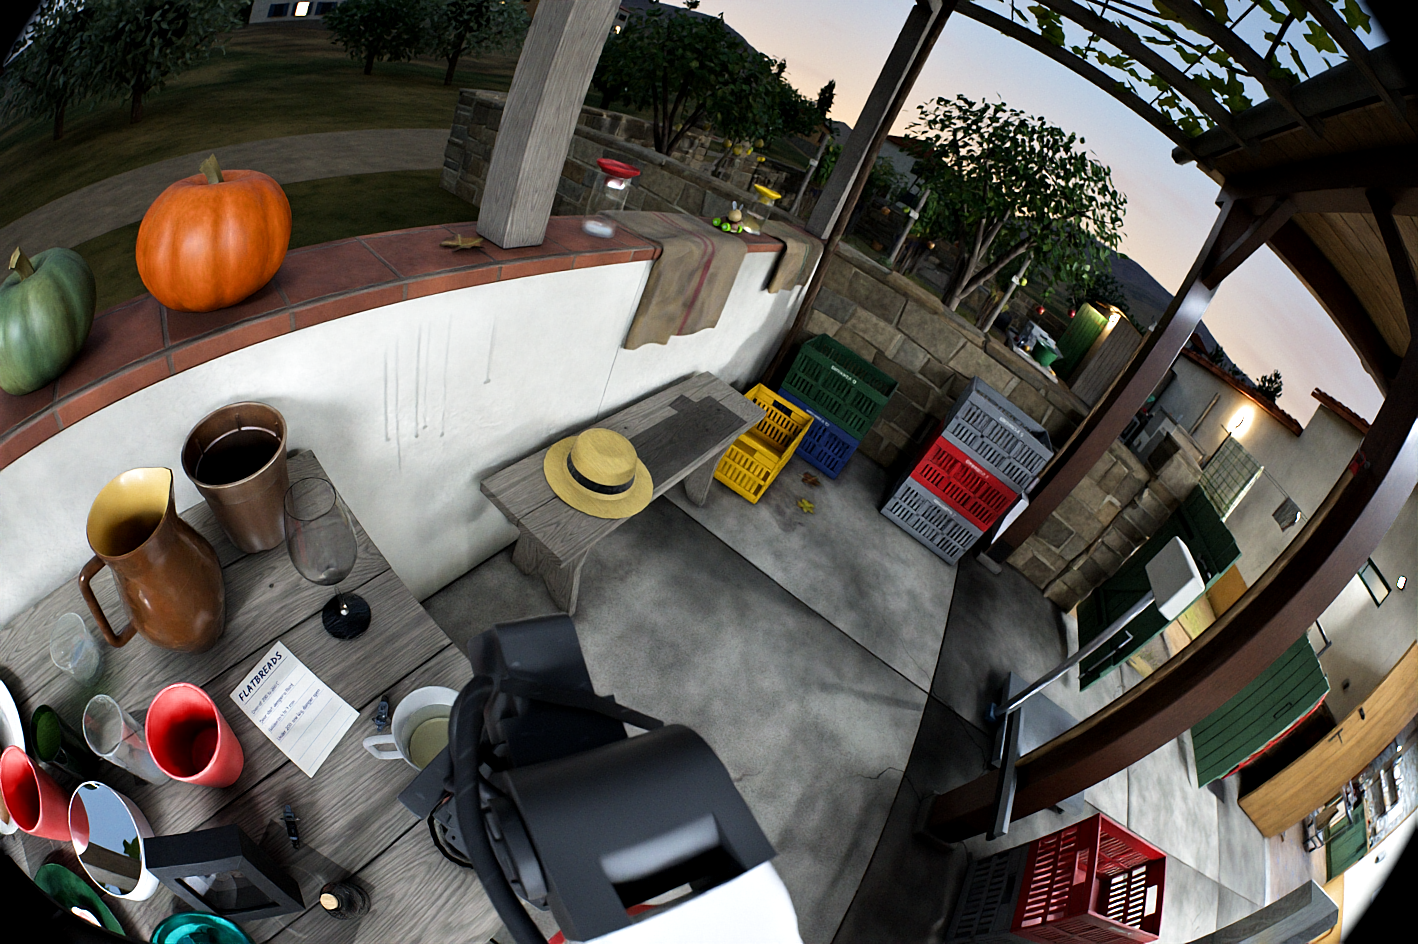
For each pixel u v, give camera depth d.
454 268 0.756
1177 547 1.108
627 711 0.195
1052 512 2.225
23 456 0.169
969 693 1.761
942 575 2.313
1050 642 2.217
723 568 1.844
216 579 0.364
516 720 0.172
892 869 1.097
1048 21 1.309
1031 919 0.713
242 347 0.472
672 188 2.903
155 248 0.300
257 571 0.478
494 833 0.212
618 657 1.411
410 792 0.219
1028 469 2.008
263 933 0.176
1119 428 1.880
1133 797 1.479
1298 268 0.989
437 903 0.312
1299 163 0.583
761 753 1.319
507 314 0.943
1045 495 2.215
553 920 0.771
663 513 1.946
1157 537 2.007
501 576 1.460
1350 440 2.134
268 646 0.422
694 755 0.145
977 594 2.302
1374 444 0.290
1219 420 5.492
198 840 0.164
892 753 1.443
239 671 0.378
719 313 1.725
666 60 3.369
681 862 0.118
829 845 1.130
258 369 0.522
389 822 0.356
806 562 2.033
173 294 0.352
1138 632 1.731
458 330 0.854
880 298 2.537
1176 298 1.554
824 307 2.719
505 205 0.828
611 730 0.187
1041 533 2.475
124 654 0.278
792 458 2.592
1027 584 2.563
